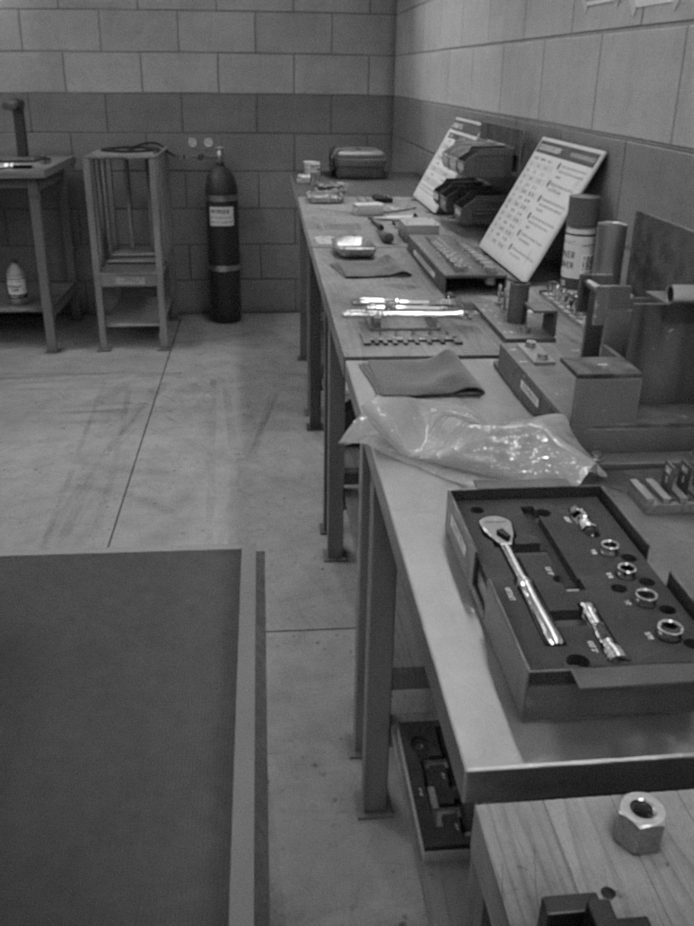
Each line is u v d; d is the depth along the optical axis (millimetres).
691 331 1064
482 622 734
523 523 827
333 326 1623
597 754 593
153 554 2557
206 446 3316
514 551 794
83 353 4370
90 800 1688
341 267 2019
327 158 4820
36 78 4513
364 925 1458
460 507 856
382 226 2543
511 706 638
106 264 4446
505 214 2203
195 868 1548
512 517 838
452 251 2044
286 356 4372
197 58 4548
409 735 1529
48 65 4493
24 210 4780
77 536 2664
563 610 694
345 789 1741
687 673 603
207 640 2176
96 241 4193
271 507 2864
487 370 1361
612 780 596
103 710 1929
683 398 1101
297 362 4285
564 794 597
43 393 3826
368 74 4660
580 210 1778
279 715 1940
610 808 549
